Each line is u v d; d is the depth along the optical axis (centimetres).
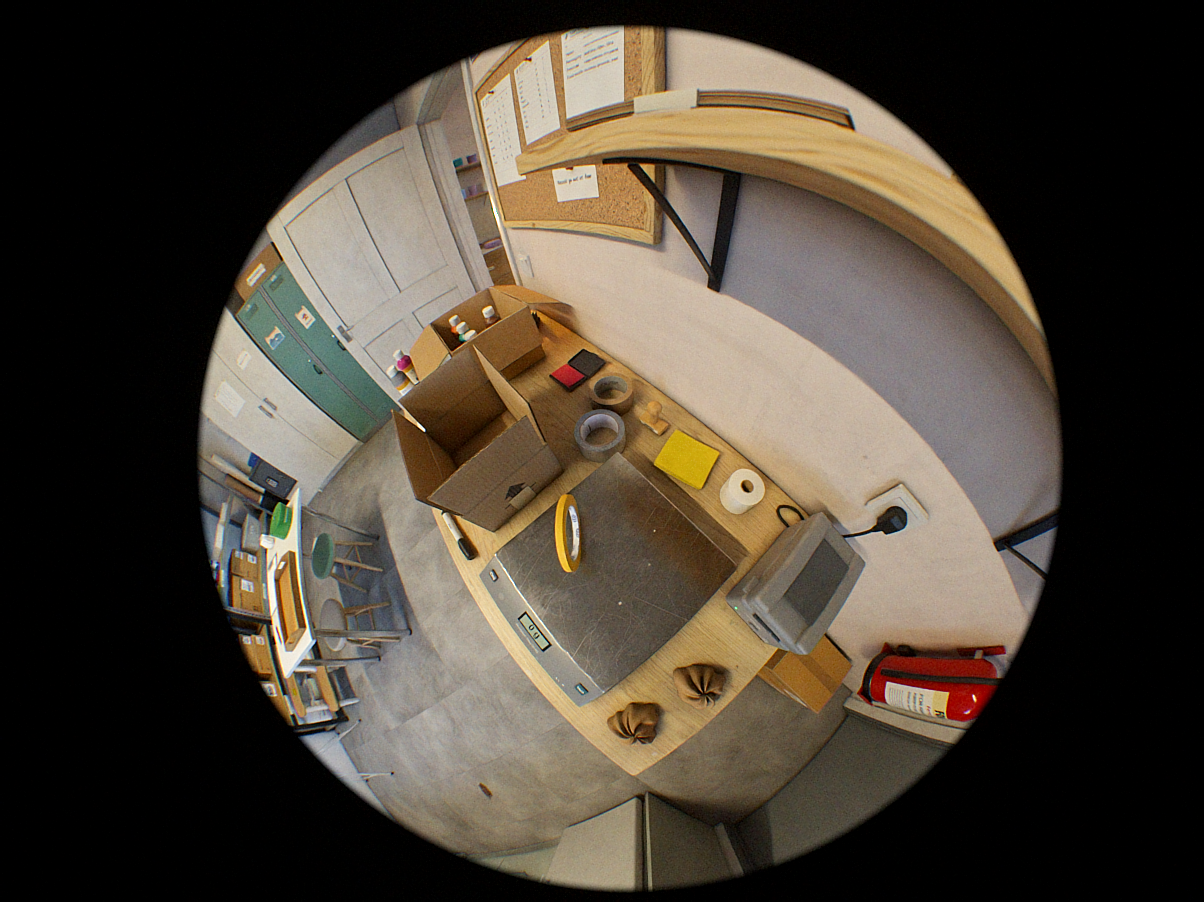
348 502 138.4
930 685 14.8
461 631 102.6
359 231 54.8
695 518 46.0
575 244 44.9
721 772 61.9
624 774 65.2
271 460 79.4
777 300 25.7
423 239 89.6
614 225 32.1
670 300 39.6
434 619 104.1
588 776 64.0
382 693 71.0
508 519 46.3
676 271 34.1
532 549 38.1
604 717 28.9
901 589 29.8
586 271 49.7
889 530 25.2
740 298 29.7
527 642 33.2
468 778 52.0
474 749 65.5
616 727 26.5
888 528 25.2
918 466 20.4
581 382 62.7
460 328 54.4
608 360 67.4
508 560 37.2
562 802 52.0
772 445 43.5
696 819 43.1
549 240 49.7
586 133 7.1
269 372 56.6
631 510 41.1
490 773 57.7
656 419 53.5
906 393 18.2
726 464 51.2
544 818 42.8
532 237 53.2
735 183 16.9
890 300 14.3
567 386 61.5
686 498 48.0
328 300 67.9
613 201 28.4
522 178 34.0
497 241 151.5
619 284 45.7
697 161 10.8
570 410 59.1
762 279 25.1
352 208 40.6
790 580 27.6
